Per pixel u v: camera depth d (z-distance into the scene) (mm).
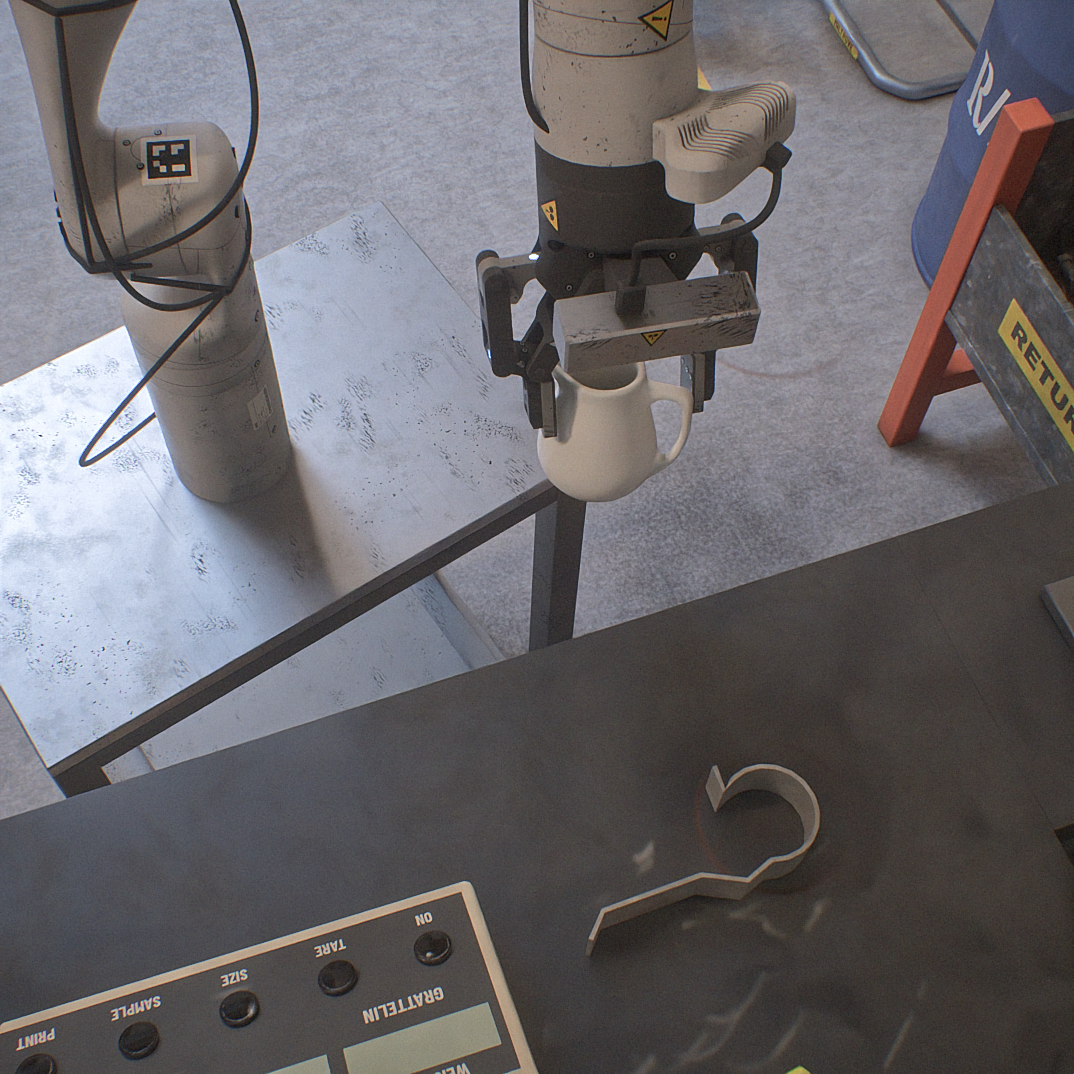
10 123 2293
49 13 778
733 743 865
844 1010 792
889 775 858
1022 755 867
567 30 638
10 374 2065
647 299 675
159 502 1155
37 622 1102
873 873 830
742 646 896
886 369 2117
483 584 1927
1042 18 1754
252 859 822
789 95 676
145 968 791
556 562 1310
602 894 819
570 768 854
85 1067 707
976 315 1737
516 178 2271
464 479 1174
